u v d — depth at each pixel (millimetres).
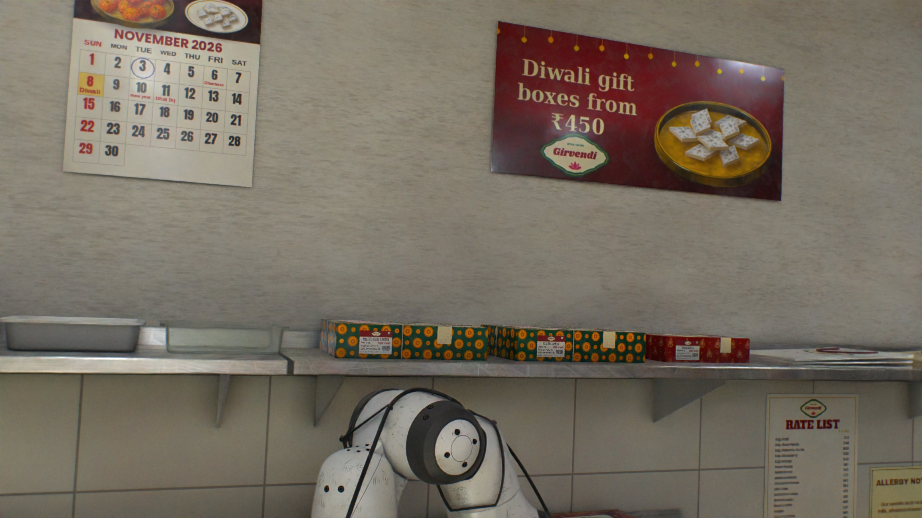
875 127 1896
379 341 1255
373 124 1486
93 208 1321
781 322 1784
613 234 1648
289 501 1406
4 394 1264
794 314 1797
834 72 1860
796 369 1469
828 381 1816
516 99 1581
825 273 1831
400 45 1508
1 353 1070
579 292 1617
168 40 1366
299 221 1434
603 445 1618
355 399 1451
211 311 1378
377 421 1036
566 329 1393
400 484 1026
